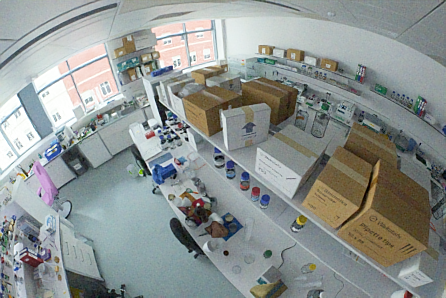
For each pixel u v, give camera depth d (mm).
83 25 660
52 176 2405
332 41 2416
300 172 576
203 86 1368
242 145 945
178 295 1411
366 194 439
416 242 187
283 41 3329
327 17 1678
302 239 752
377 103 2236
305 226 811
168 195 1617
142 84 3850
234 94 1075
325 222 552
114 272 1534
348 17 1168
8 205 662
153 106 2713
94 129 2917
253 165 845
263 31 3577
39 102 2166
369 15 717
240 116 812
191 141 1391
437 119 1117
